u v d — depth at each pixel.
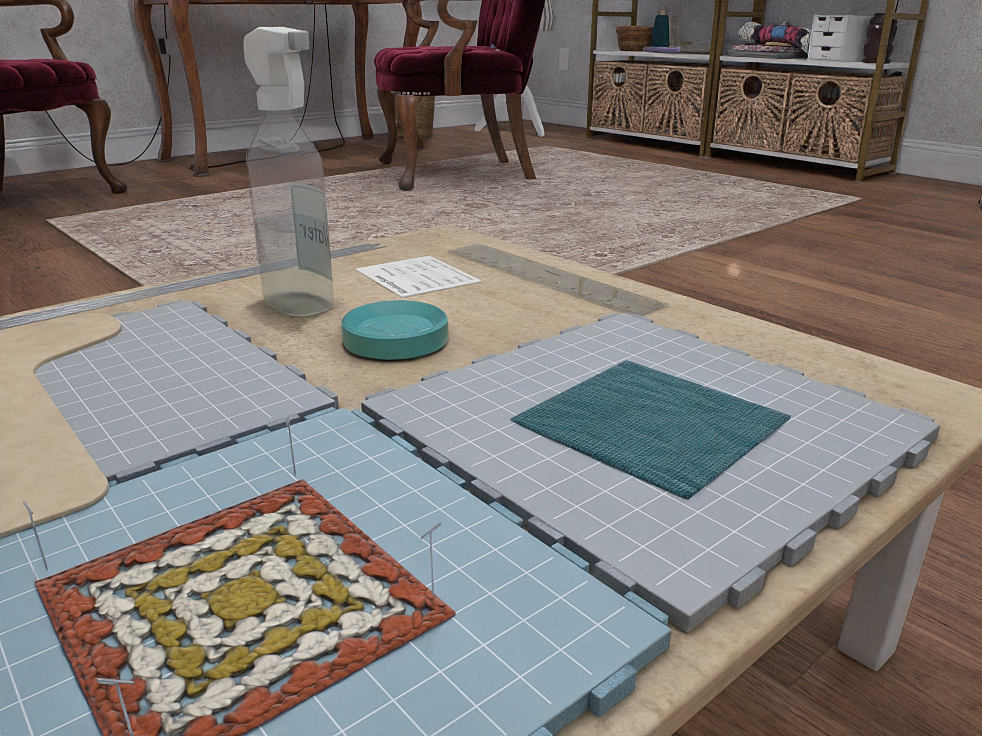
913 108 2.892
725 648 0.357
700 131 3.253
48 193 2.620
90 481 0.457
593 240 2.007
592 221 2.196
